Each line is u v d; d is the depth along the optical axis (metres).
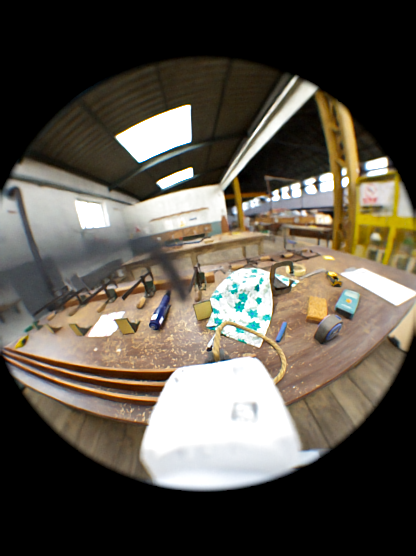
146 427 0.488
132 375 0.227
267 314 0.371
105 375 0.232
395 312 0.166
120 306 0.603
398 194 0.518
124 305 0.607
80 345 0.337
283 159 11.173
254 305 0.423
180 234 4.731
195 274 0.555
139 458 0.302
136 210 4.662
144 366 0.272
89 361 0.274
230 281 0.645
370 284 0.308
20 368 0.173
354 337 0.188
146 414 0.157
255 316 0.382
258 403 0.052
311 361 0.194
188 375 0.104
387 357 0.387
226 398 0.063
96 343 0.352
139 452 0.334
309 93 0.405
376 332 0.163
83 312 0.587
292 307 0.374
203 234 5.305
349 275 0.414
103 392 0.162
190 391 0.077
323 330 0.214
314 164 9.603
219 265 0.920
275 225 6.769
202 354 0.295
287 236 5.707
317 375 0.162
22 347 0.276
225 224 5.139
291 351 0.237
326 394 0.453
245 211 24.647
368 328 0.184
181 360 0.285
